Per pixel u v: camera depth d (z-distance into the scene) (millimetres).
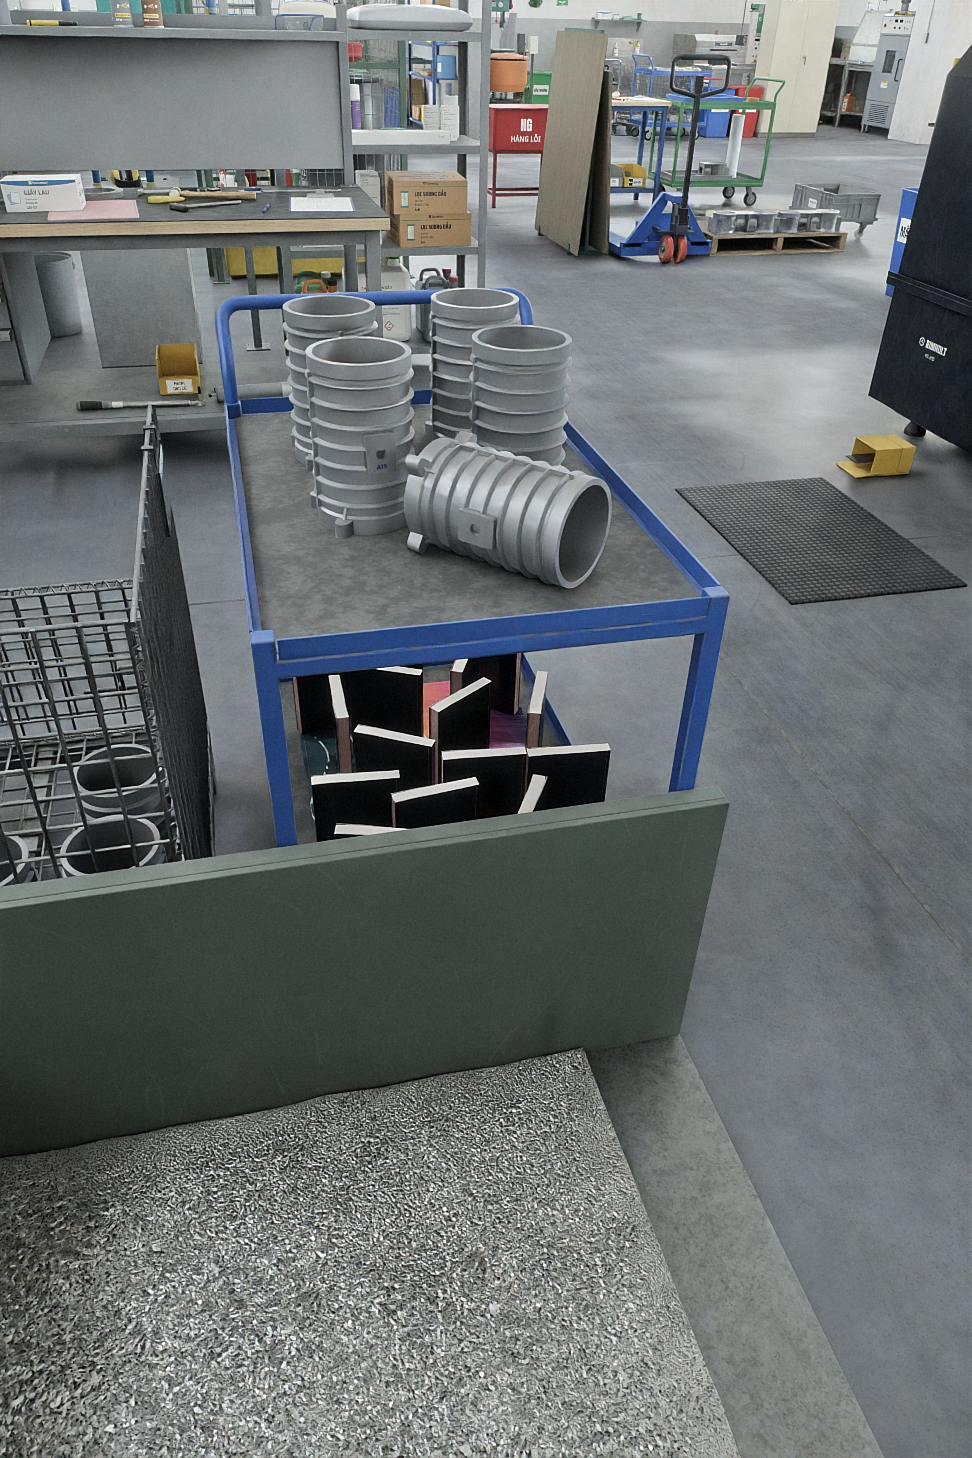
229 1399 1206
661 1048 1693
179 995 1378
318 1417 1196
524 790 1736
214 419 3661
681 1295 1366
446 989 1503
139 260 4407
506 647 1236
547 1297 1315
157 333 4593
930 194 3744
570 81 7046
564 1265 1359
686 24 16972
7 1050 1362
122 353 4607
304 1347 1253
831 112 16641
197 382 3844
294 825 1321
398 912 1385
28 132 3615
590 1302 1313
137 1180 1441
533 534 1254
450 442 1342
